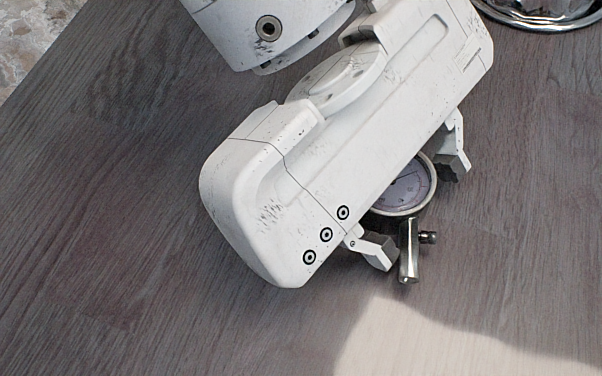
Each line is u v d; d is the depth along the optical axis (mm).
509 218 345
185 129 397
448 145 334
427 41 296
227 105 406
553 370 296
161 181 374
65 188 376
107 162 385
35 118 410
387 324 314
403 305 320
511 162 366
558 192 353
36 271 344
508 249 334
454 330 310
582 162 363
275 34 231
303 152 263
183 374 306
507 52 418
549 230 339
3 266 347
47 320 327
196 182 372
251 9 226
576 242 334
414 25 286
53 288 338
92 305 330
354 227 293
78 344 318
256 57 241
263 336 315
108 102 414
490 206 350
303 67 422
